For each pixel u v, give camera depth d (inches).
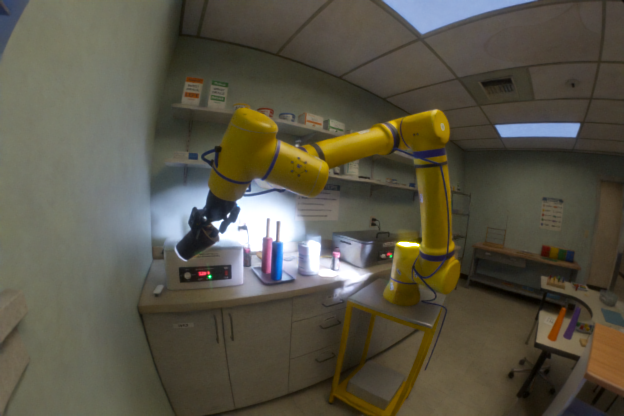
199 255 34.63
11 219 3.63
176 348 29.63
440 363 55.11
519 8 16.01
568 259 63.25
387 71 58.60
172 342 29.26
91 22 5.89
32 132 4.48
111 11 7.41
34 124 4.49
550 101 38.33
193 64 44.61
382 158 82.98
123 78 15.24
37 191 5.56
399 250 38.39
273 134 16.51
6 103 2.28
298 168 18.30
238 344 35.67
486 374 43.75
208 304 31.48
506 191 106.96
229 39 46.20
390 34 40.38
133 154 25.84
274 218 62.45
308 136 59.50
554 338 19.99
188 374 30.79
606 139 31.60
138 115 25.00
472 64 41.65
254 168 17.34
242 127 15.14
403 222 95.16
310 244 46.95
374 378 43.07
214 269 35.76
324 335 46.36
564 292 36.24
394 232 92.27
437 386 45.12
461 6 23.85
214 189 18.29
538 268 84.62
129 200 25.61
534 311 71.44
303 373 44.90
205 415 35.21
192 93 40.57
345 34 43.58
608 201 59.23
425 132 25.86
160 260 45.75
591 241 52.85
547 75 28.76
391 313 34.44
